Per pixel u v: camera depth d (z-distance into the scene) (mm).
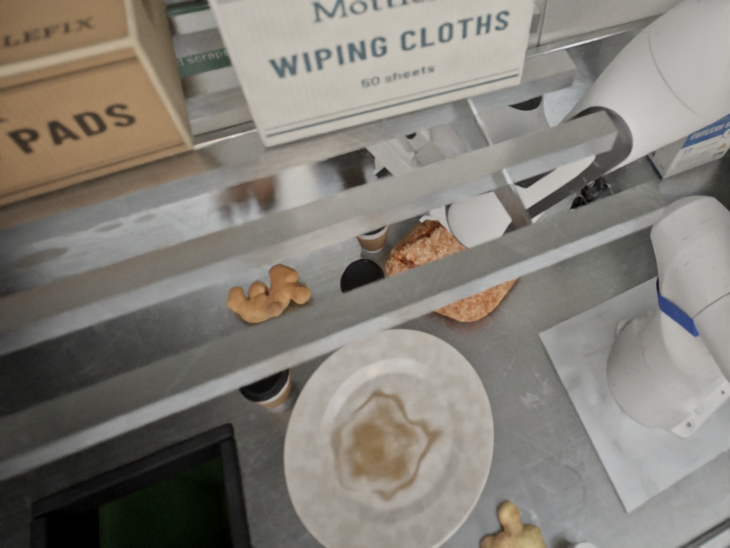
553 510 840
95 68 340
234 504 801
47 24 338
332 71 394
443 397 874
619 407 922
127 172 409
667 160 1160
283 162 441
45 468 816
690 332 696
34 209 387
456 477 808
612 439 894
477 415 852
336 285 1005
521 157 446
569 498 850
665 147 1155
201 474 1433
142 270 369
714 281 659
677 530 839
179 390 331
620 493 852
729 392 941
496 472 861
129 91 361
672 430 899
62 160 378
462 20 404
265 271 1009
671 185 1189
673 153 1135
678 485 872
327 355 937
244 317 939
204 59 718
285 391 839
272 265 1016
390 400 866
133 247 908
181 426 861
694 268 675
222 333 943
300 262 1024
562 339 977
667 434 905
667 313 734
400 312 374
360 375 878
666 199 1168
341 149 458
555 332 983
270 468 839
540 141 456
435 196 427
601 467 877
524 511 836
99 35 337
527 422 905
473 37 421
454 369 887
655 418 890
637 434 901
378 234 978
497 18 415
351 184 1021
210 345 347
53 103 344
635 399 889
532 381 941
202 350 345
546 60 508
